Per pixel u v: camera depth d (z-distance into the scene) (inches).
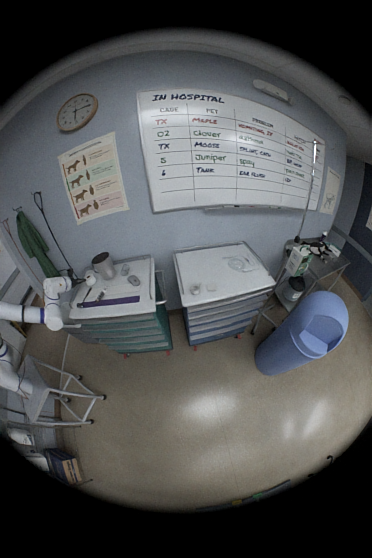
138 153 24.22
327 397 18.17
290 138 20.50
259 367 41.59
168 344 46.02
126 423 27.96
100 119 15.10
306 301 25.24
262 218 41.16
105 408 31.81
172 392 40.03
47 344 50.88
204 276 34.88
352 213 45.01
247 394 35.26
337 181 28.31
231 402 34.09
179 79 10.07
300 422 16.22
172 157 25.95
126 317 29.35
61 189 24.11
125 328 31.67
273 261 56.60
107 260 33.40
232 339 55.42
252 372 42.06
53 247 34.23
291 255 32.93
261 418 25.31
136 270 38.87
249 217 40.47
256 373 41.28
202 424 28.45
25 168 14.24
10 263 51.85
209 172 29.58
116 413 30.93
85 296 32.26
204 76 9.14
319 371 30.57
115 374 45.12
